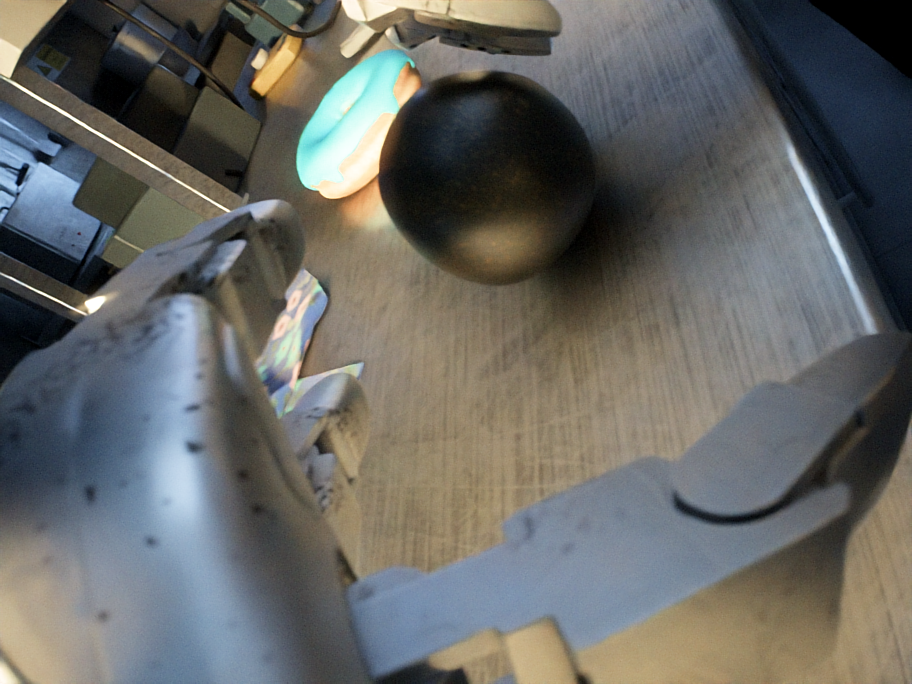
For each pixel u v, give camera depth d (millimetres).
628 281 192
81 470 61
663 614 61
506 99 175
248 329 124
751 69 192
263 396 91
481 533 191
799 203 159
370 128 351
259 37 861
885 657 103
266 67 757
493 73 186
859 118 1206
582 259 212
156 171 537
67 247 1864
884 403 83
